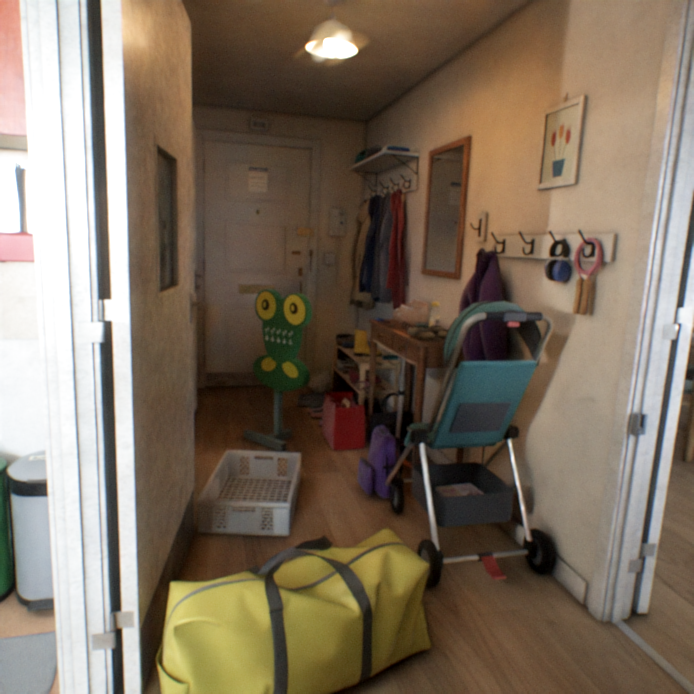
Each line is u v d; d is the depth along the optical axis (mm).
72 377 1296
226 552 2251
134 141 1323
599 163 1933
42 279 1253
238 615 1414
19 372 1974
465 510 2182
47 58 1167
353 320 4962
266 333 3482
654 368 1760
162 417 1702
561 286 2142
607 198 1896
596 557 1934
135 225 1348
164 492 1757
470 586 2093
